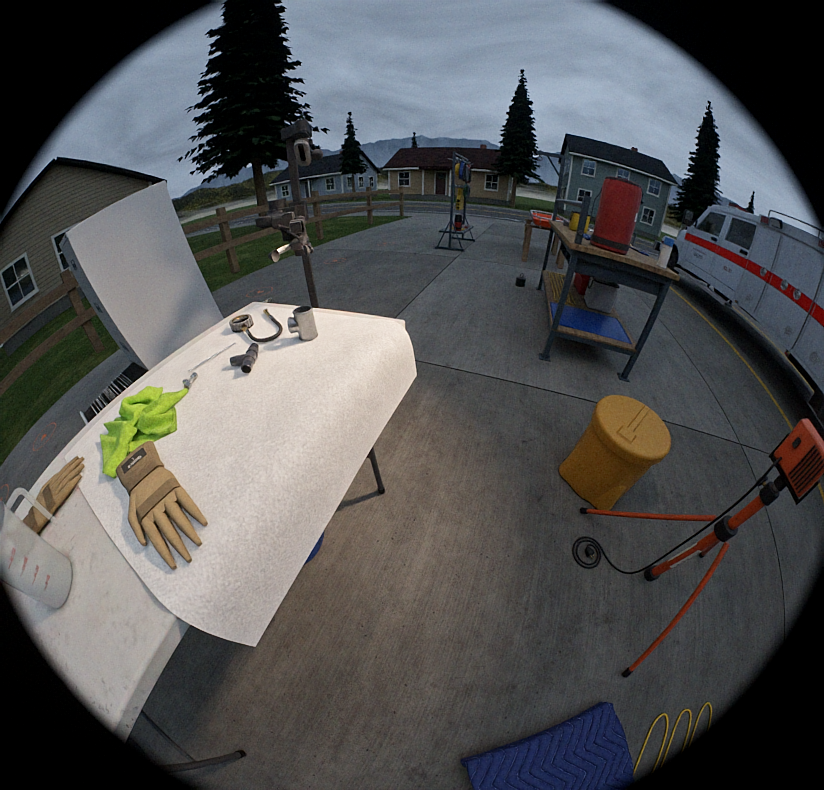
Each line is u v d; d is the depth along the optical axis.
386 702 0.576
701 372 1.897
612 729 0.365
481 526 1.045
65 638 0.121
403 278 3.299
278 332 0.699
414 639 0.737
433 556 0.959
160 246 1.089
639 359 2.000
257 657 0.645
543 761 0.341
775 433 1.255
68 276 1.607
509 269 3.758
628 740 0.322
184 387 0.536
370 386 0.599
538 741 0.403
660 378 1.801
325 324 0.750
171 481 0.338
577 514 1.052
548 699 0.538
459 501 1.133
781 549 0.608
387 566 0.931
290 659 0.659
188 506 0.315
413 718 0.535
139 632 0.188
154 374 0.593
